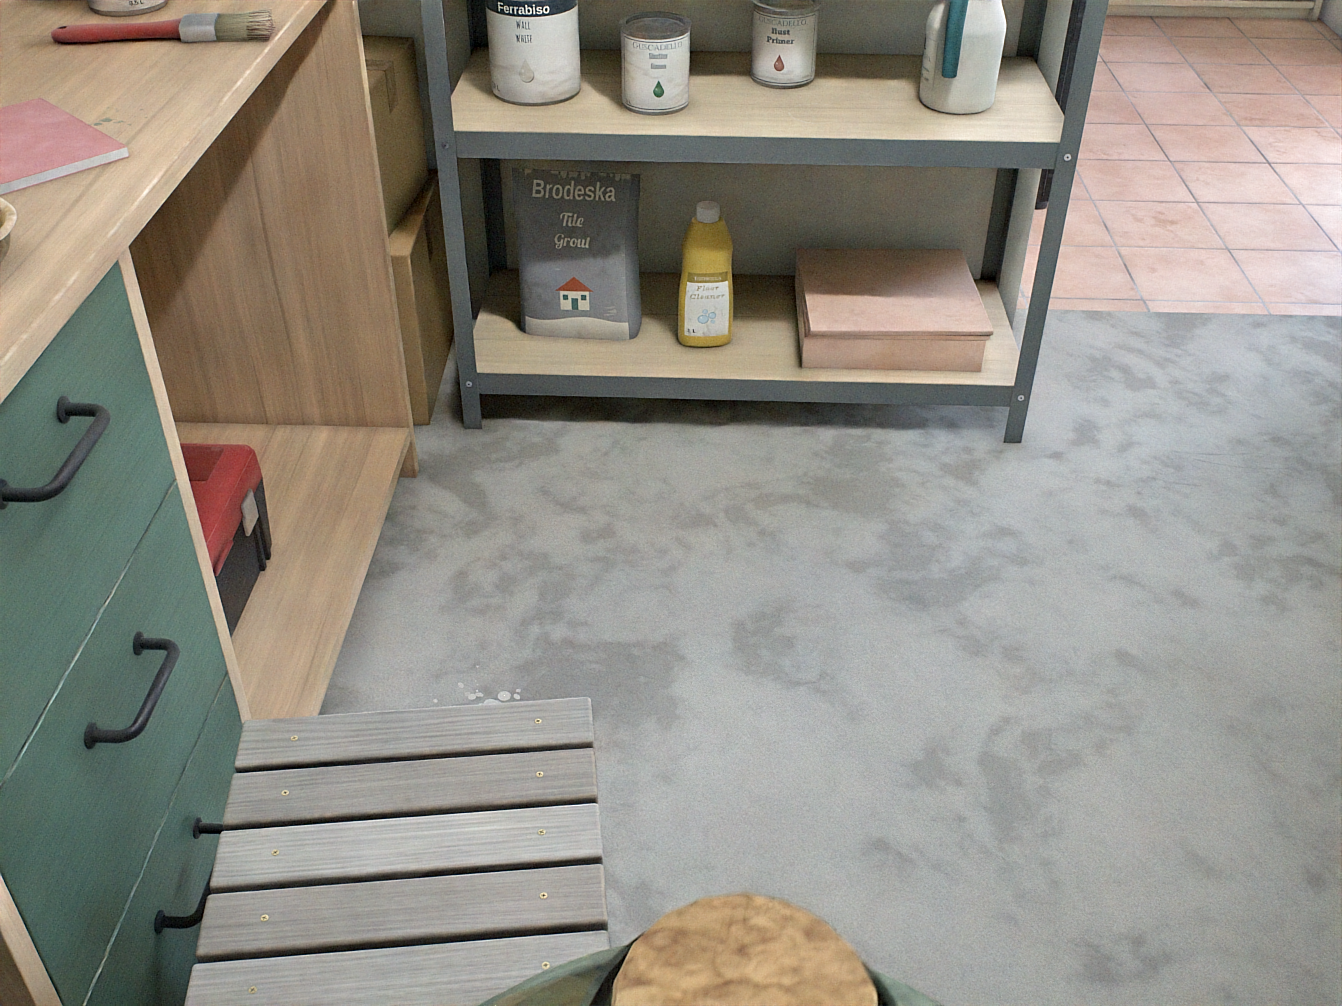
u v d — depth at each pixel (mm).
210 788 1360
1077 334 2693
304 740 1203
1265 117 3645
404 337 2309
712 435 2398
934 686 1893
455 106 2156
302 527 2011
